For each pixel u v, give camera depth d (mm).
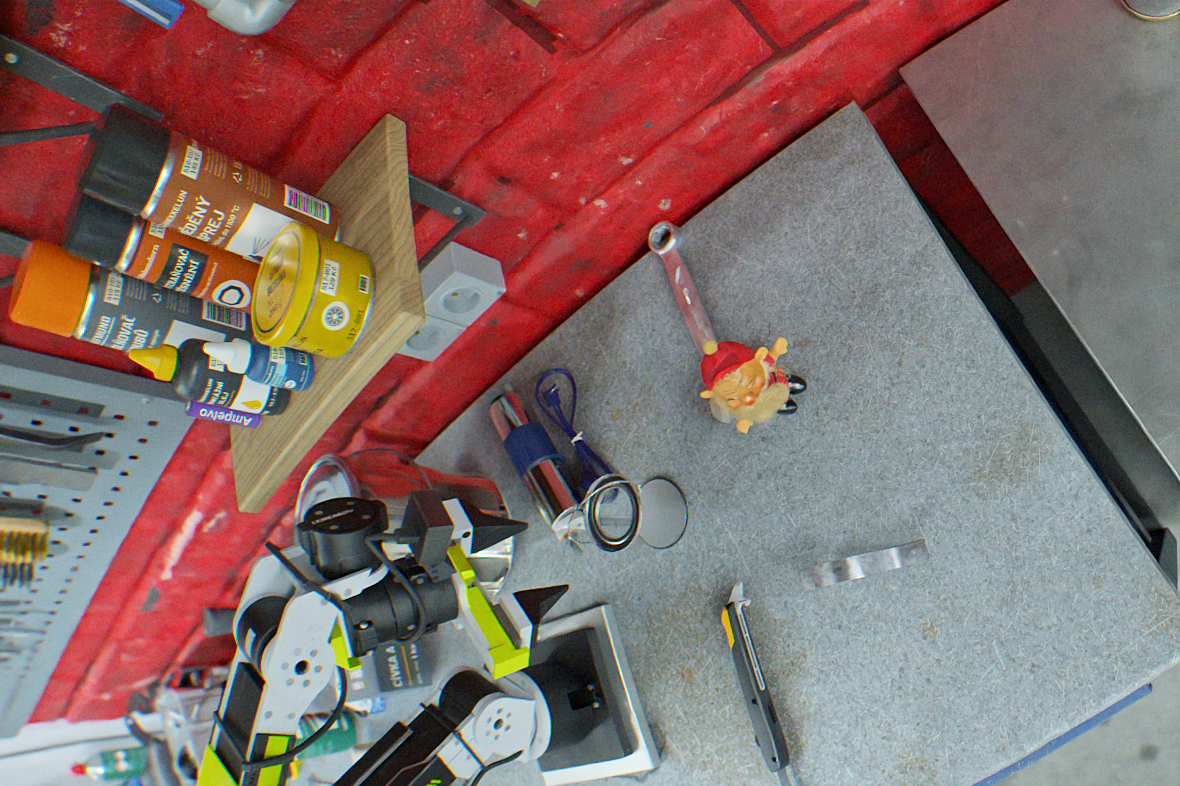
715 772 561
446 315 550
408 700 589
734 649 576
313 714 524
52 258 180
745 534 629
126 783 486
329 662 287
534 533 643
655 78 584
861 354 670
